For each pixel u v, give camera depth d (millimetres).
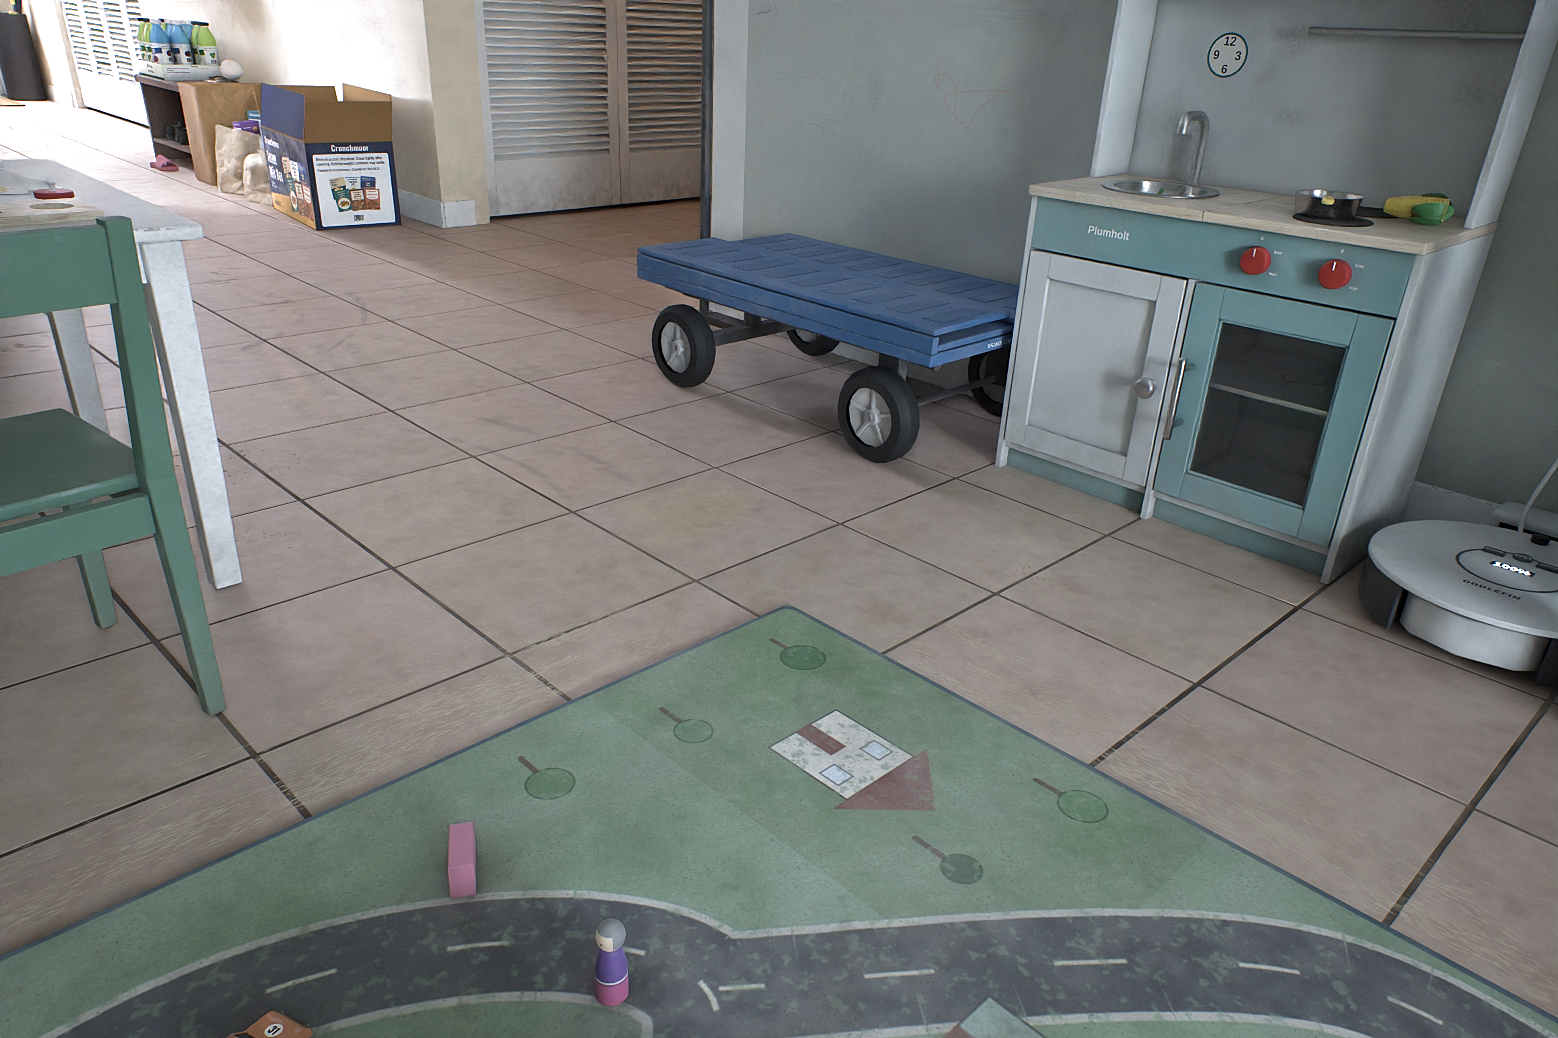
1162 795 1175
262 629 1398
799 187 2594
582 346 2606
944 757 1206
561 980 912
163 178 4459
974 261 2298
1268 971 956
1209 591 1606
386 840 1052
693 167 4548
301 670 1318
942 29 2206
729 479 1909
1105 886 1039
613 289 3138
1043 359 1893
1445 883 1077
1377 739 1289
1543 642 1384
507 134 3929
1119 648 1451
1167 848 1091
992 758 1209
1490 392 1697
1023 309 1885
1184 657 1434
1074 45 2019
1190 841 1102
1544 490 1682
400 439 2010
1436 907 1047
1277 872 1068
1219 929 997
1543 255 1605
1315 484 1613
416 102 3742
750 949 949
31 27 6634
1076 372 1853
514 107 3923
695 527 1723
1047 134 2103
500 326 2731
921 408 2303
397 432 2041
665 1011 888
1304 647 1473
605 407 2221
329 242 3524
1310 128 1754
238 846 1047
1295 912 1022
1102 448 1854
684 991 906
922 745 1224
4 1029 855
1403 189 1686
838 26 2388
